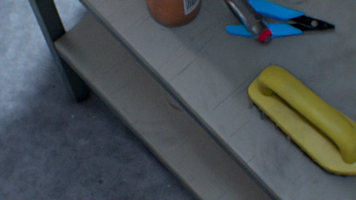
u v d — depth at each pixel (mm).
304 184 1165
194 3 1201
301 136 1146
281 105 1159
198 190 1621
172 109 1667
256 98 1164
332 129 1098
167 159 1640
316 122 1105
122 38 1240
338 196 1159
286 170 1171
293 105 1115
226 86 1208
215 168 1632
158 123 1661
